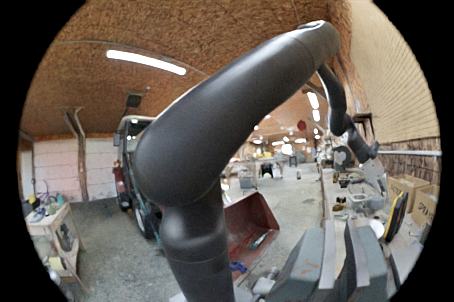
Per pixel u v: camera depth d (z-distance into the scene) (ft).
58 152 6.232
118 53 2.631
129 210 7.904
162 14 2.133
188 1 1.877
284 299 0.254
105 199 11.263
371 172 1.001
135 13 1.585
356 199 1.299
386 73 0.850
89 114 6.664
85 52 1.739
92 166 10.581
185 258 0.384
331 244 0.318
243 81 0.373
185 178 0.350
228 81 0.371
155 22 2.384
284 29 3.250
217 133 0.361
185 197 0.366
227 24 3.206
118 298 1.254
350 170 4.337
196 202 0.581
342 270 0.323
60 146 6.484
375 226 0.692
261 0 1.970
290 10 2.180
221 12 2.584
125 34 2.287
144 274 2.707
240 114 0.374
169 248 0.396
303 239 0.436
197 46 4.295
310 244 0.379
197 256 0.392
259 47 0.416
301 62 0.407
